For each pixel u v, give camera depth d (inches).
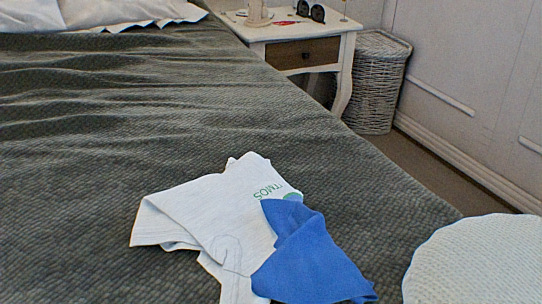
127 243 31.56
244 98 49.03
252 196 33.66
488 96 79.68
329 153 41.44
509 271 25.26
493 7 76.51
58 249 30.90
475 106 82.07
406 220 34.71
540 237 27.47
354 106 94.63
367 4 95.06
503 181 79.72
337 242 32.62
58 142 40.58
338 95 86.69
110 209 34.19
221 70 54.20
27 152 39.24
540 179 74.77
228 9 91.21
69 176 37.08
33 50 55.18
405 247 32.58
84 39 56.37
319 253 30.84
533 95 73.38
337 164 40.14
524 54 73.52
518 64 74.54
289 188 34.67
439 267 25.77
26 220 32.93
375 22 97.53
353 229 33.75
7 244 31.11
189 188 33.69
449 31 84.03
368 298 28.45
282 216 32.37
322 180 38.25
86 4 61.22
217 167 38.90
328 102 100.79
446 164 88.52
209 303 27.94
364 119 95.05
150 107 46.68
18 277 29.01
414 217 34.97
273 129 44.51
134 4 63.49
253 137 42.96
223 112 46.27
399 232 33.72
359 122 95.56
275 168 39.28
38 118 43.76
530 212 76.35
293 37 76.70
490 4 76.86
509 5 74.31
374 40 93.12
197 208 32.56
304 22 81.03
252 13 77.29
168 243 31.18
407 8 91.21
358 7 94.53
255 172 36.66
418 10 89.06
